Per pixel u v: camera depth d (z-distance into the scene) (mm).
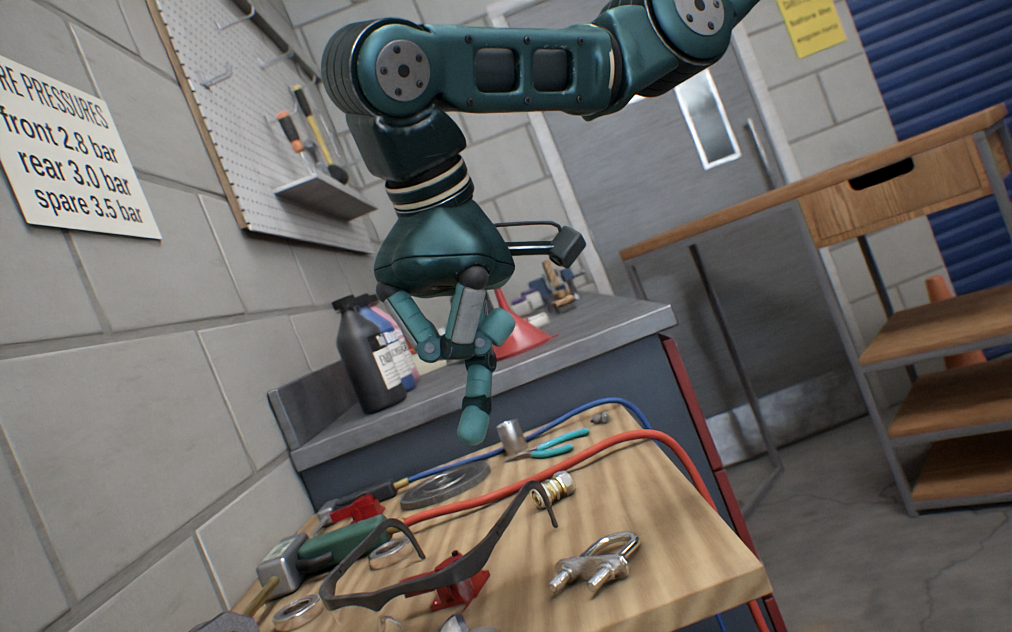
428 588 580
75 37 1071
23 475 641
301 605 754
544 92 568
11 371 675
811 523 2406
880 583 1938
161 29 1418
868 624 1793
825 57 3093
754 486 2879
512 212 3117
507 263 566
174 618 766
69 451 710
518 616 561
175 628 761
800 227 2163
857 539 2199
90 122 999
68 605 631
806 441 3135
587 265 3112
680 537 588
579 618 521
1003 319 2006
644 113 3102
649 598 511
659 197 3116
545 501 702
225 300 1230
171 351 983
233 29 1917
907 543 2075
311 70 2930
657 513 654
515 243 580
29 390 689
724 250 3125
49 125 893
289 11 3081
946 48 3231
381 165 536
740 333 3139
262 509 1063
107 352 837
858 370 2175
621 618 499
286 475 1196
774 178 3113
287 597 829
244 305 1311
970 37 3227
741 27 3072
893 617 1783
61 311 783
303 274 1759
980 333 1979
